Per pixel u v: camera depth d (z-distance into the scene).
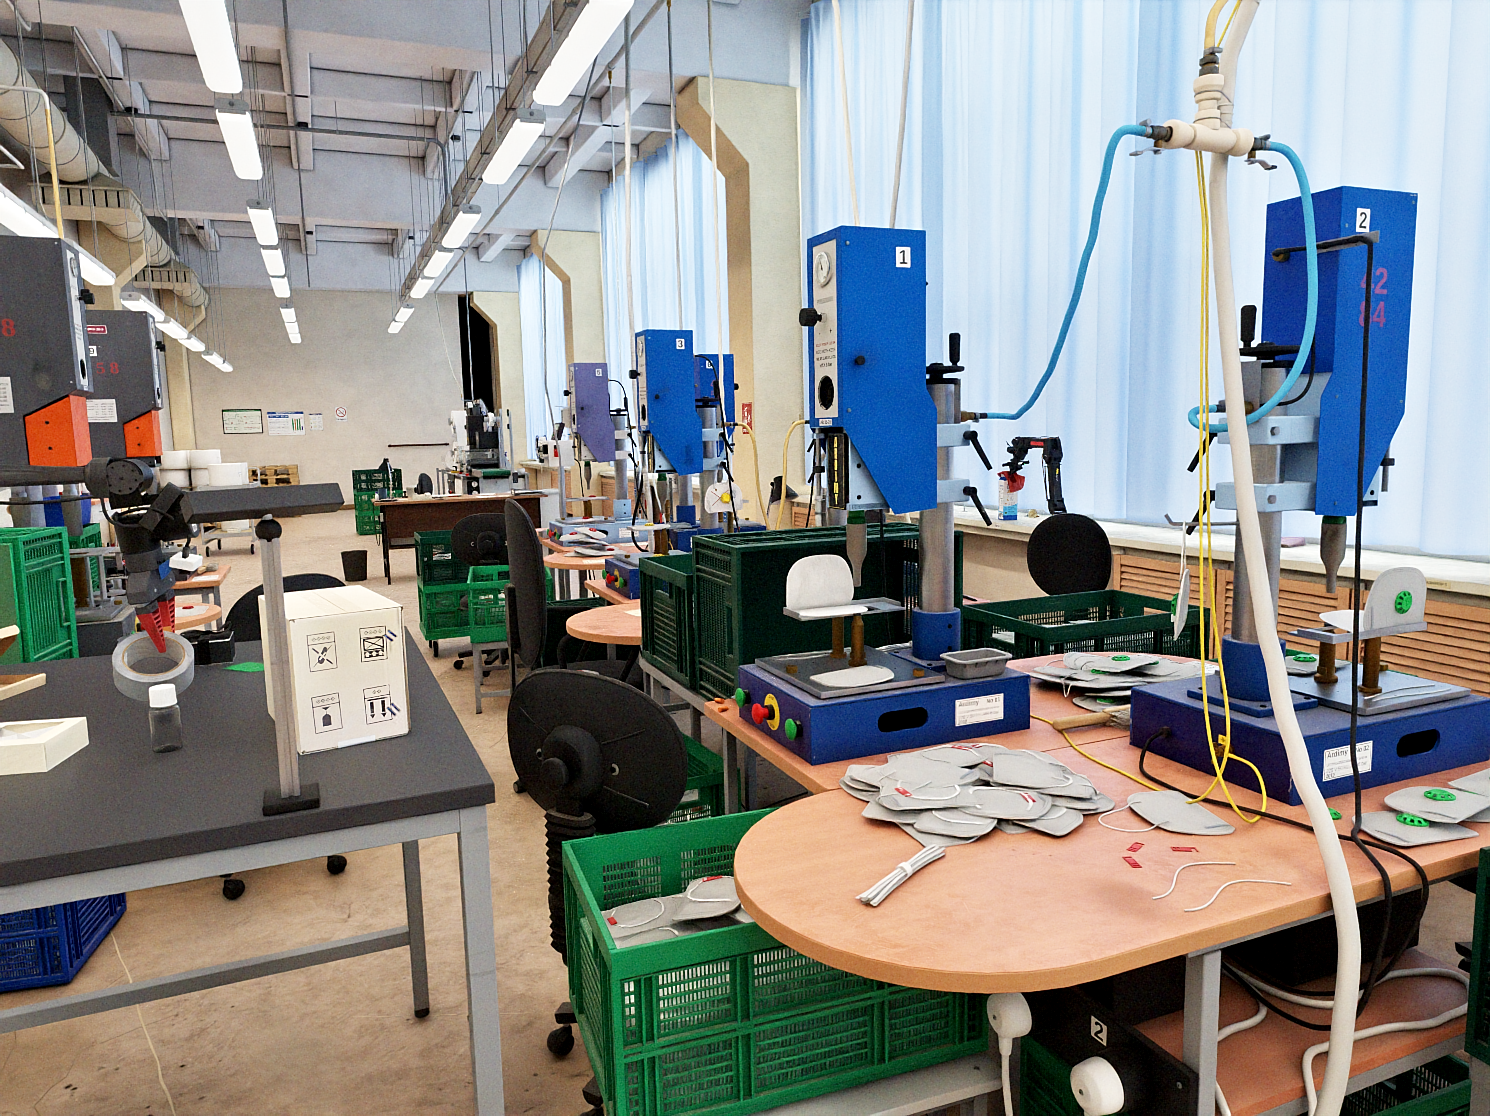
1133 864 1.352
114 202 8.693
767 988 1.448
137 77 8.726
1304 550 4.119
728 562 2.266
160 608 1.593
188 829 1.101
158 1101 2.041
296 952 2.196
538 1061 2.140
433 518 9.097
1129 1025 1.368
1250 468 1.441
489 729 4.545
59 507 3.876
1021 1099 1.744
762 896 1.289
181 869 1.104
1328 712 1.653
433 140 10.542
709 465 3.750
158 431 4.724
